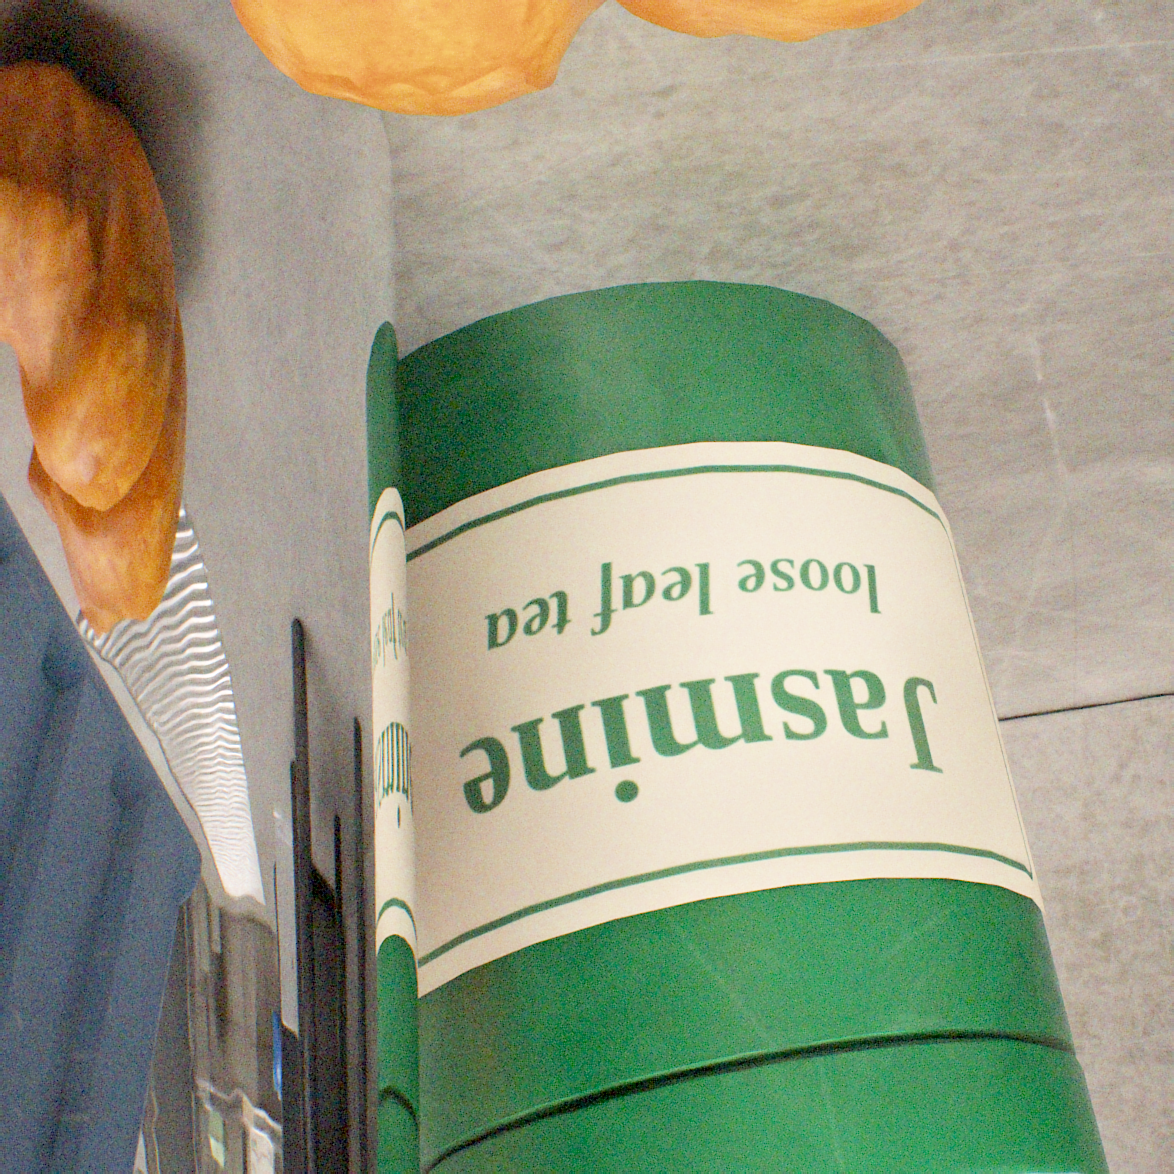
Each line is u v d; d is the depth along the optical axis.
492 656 0.291
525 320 0.307
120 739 0.074
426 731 0.294
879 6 0.183
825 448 0.308
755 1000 0.270
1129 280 0.335
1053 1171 0.278
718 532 0.294
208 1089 0.192
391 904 0.220
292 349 0.226
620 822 0.278
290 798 0.208
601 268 0.303
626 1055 0.268
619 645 0.287
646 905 0.274
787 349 0.313
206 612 0.207
